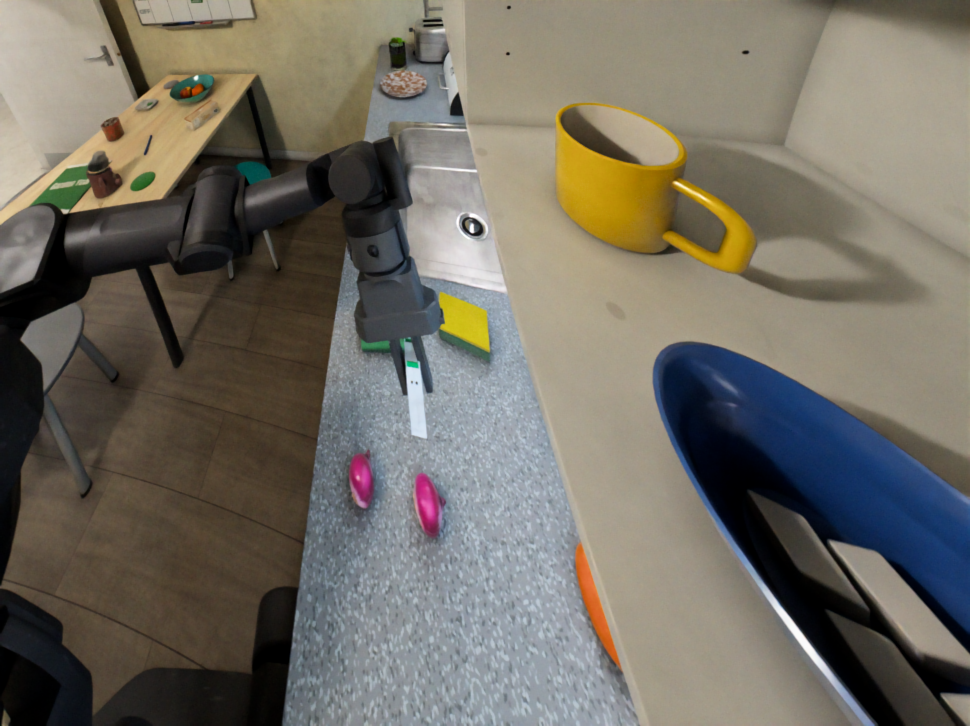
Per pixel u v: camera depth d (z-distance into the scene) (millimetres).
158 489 1251
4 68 2403
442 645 504
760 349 261
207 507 1200
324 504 582
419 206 1158
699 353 222
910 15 309
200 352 1514
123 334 1634
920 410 246
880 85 327
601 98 422
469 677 492
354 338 733
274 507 1172
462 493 573
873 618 196
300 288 1657
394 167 512
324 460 612
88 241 536
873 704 185
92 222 554
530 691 486
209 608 1087
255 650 948
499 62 435
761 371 217
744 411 221
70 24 2167
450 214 1117
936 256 311
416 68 1659
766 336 267
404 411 641
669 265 302
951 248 316
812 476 213
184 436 1326
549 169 392
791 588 198
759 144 399
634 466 223
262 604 977
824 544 207
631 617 195
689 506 215
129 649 1081
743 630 194
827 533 209
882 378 255
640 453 226
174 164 1536
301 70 2141
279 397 1354
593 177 301
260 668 911
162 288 1773
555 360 257
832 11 347
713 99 395
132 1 2262
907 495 200
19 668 551
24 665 549
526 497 568
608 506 214
